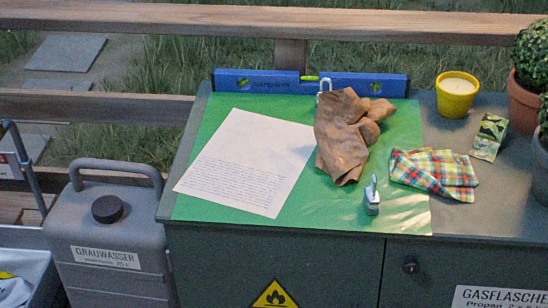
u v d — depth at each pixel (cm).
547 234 114.4
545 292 123.6
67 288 168.0
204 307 138.4
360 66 376.5
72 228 154.0
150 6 148.7
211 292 134.6
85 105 165.2
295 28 140.6
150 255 153.2
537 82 124.9
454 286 125.3
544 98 109.3
